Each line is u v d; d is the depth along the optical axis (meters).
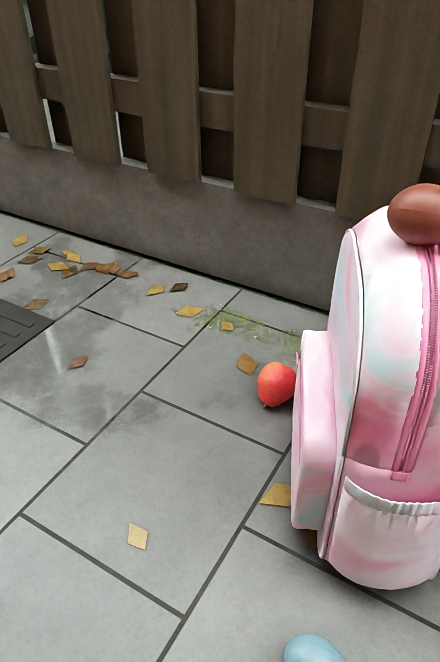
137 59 1.063
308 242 1.108
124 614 0.666
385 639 0.640
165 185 1.224
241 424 0.916
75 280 1.291
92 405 0.955
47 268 1.337
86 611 0.669
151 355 1.064
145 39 1.029
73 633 0.648
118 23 1.099
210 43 1.020
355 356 0.513
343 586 0.691
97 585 0.695
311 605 0.672
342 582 0.696
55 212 1.485
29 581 0.700
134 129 1.229
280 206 1.095
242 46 0.938
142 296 1.233
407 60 0.818
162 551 0.732
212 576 0.703
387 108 0.871
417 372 0.482
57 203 1.459
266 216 1.127
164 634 0.647
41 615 0.666
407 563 0.609
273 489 0.807
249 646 0.635
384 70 0.842
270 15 0.885
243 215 1.156
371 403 0.515
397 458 0.541
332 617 0.661
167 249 1.336
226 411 0.941
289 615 0.663
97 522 0.768
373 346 0.498
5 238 1.467
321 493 0.645
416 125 0.862
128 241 1.395
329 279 1.132
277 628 0.651
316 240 1.096
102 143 1.234
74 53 1.135
